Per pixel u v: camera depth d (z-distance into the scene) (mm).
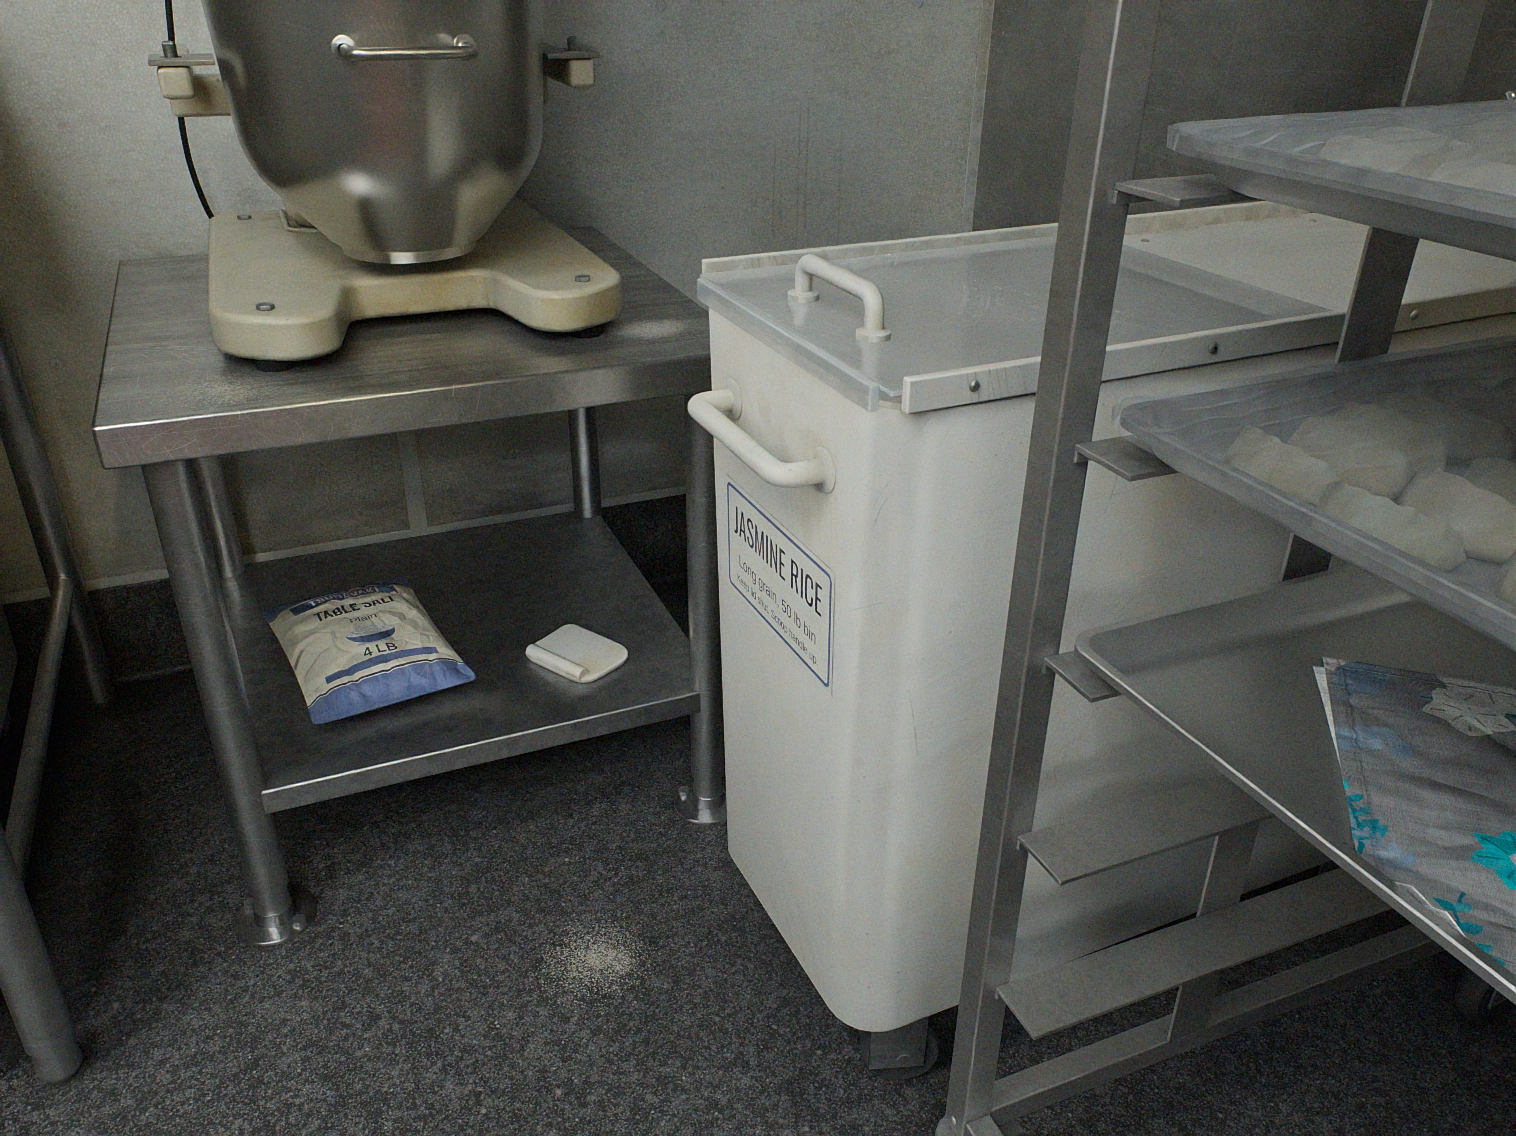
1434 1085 1146
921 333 1122
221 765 1198
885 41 1762
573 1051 1165
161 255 1512
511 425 1795
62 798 1495
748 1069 1149
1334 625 761
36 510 1512
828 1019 1202
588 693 1391
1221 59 1417
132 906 1332
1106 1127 1099
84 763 1557
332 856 1405
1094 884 1090
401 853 1410
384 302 1216
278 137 1063
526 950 1279
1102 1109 1116
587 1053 1163
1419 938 1097
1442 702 682
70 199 1449
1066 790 1007
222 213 1518
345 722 1336
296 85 1029
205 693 1156
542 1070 1146
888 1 1738
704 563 1314
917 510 799
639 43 1627
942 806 946
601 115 1648
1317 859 1246
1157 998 1232
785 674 1001
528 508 1866
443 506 1809
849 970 1027
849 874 977
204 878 1372
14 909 1032
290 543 1741
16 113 1392
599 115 1647
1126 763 1026
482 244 1336
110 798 1495
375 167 1063
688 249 1783
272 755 1282
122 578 1666
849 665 884
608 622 1535
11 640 1554
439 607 1564
